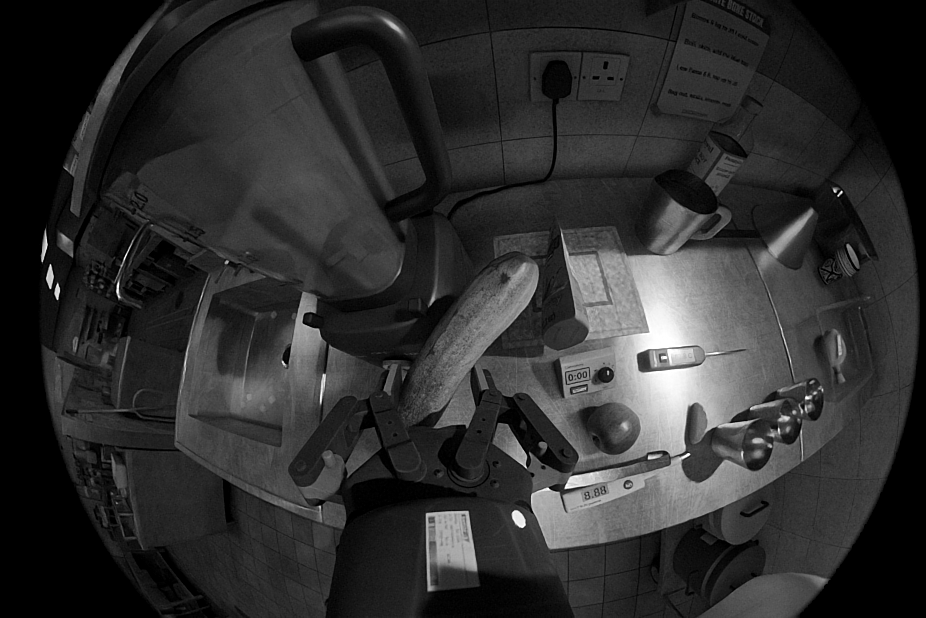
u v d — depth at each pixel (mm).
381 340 232
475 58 260
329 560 931
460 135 393
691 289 347
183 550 862
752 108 169
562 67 251
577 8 178
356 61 239
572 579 773
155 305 2513
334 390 386
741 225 369
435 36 224
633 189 442
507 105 338
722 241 366
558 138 399
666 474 258
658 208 312
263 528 1023
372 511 53
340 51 218
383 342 233
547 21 203
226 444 382
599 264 387
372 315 230
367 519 50
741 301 319
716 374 290
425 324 227
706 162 292
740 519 397
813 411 173
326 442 92
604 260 389
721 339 307
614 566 760
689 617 472
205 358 537
